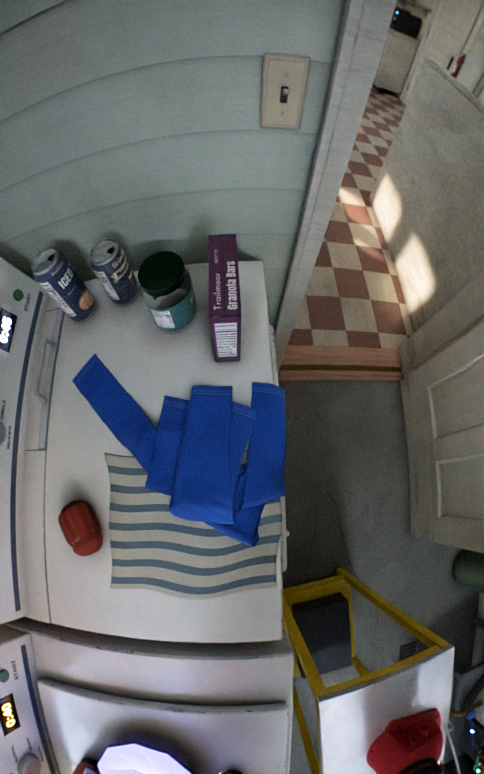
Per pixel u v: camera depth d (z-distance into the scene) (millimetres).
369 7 106
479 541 774
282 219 496
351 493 1325
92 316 501
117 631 404
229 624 404
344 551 1279
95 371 478
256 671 388
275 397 462
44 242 478
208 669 391
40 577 420
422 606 1204
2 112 194
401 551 1264
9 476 421
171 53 189
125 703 361
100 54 171
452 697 1074
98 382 474
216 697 381
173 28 157
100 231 489
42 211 399
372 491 1322
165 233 522
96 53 168
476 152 627
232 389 466
